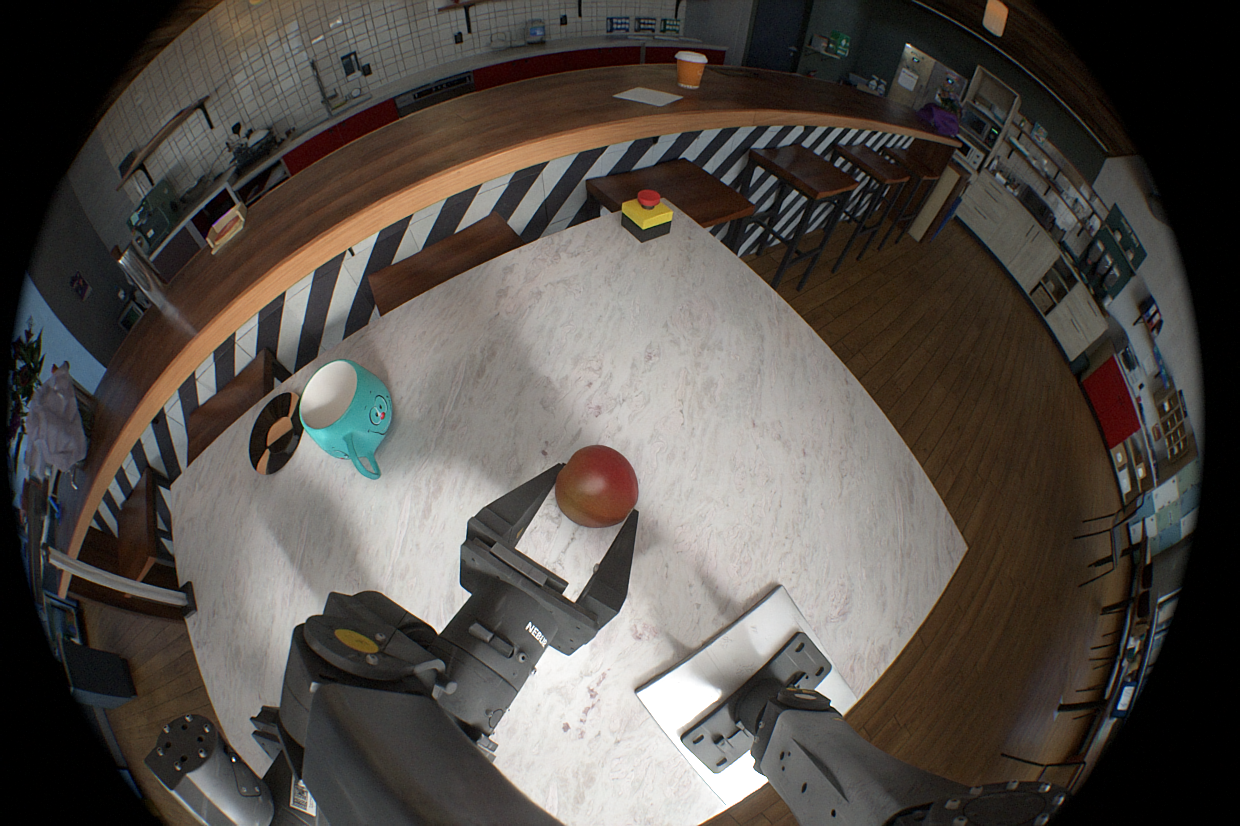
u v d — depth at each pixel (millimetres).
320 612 359
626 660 361
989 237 2296
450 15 1513
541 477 286
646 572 404
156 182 799
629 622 380
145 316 413
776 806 800
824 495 441
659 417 486
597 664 359
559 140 529
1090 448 1425
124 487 495
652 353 529
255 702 273
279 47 862
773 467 458
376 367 518
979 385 1636
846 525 423
